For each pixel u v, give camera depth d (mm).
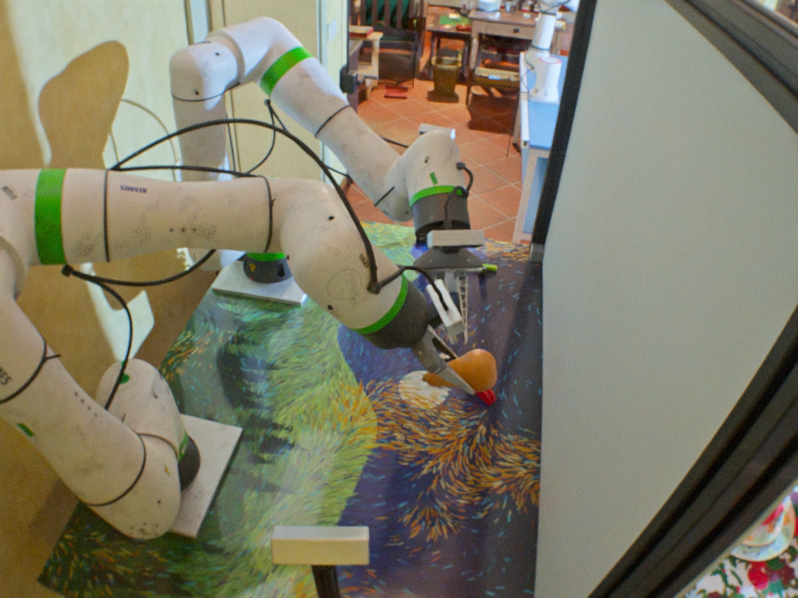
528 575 918
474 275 1540
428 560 936
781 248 328
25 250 575
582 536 689
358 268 667
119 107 1075
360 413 1174
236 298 1423
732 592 995
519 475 1075
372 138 1104
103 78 999
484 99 4889
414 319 749
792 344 241
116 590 840
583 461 767
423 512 1008
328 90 1082
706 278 450
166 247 705
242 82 1040
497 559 940
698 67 510
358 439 1124
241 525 964
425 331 796
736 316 384
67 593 819
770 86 285
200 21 1292
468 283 1513
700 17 407
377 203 1130
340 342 1326
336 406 1184
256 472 1051
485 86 4644
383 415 1173
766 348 332
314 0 2171
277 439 1112
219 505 990
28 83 797
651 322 582
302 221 697
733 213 410
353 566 921
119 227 646
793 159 319
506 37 4994
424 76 5268
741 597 985
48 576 836
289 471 1058
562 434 945
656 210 616
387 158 1099
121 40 1025
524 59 3037
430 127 1439
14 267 555
